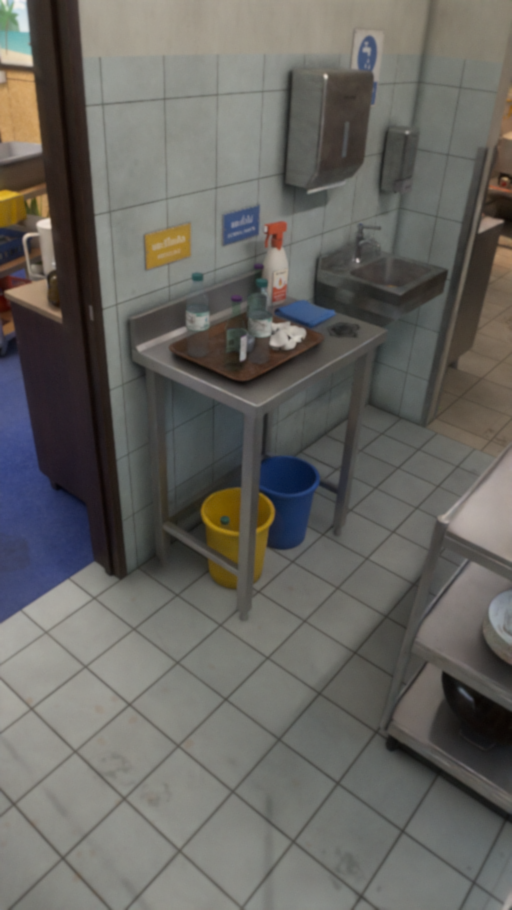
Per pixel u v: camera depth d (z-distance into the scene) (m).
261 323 1.741
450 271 2.791
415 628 1.474
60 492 2.667
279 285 2.140
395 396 3.255
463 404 3.431
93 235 1.612
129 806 1.633
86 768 1.710
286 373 1.781
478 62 2.360
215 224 1.949
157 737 1.797
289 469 2.481
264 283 1.695
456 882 1.511
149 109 1.593
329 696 1.934
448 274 2.803
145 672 1.974
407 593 2.295
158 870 1.509
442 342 2.959
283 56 1.883
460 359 3.880
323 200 2.342
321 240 2.436
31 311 2.164
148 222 1.741
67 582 2.262
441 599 1.613
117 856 1.530
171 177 1.739
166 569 2.339
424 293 2.460
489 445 3.114
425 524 2.610
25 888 1.456
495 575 1.690
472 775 1.562
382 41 2.227
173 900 1.456
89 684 1.928
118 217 1.655
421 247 2.829
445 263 2.790
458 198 2.633
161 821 1.606
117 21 1.424
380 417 3.280
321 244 2.447
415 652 1.501
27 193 3.405
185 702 1.895
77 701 1.878
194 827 1.598
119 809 1.625
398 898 1.479
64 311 1.794
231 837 1.582
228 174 1.906
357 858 1.552
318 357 1.872
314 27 1.935
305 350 1.905
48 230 2.073
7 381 3.405
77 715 1.840
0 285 3.997
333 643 2.100
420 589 1.408
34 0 1.364
